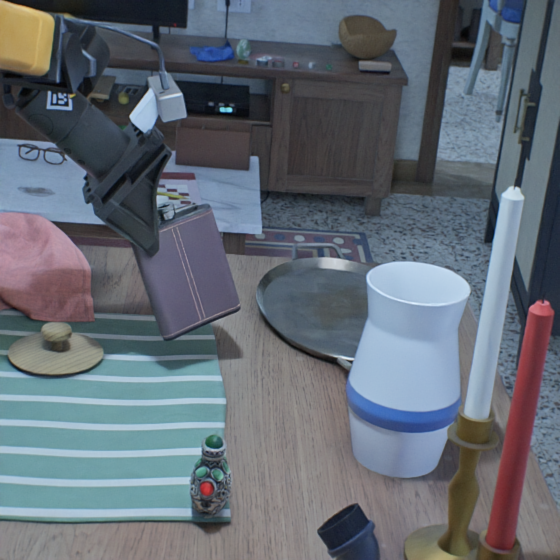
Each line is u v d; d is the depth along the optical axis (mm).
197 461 1041
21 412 1198
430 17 4142
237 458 1153
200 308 1275
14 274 1489
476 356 947
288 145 3851
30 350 1299
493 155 4758
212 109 3843
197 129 2895
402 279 1156
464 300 1087
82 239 3593
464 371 1361
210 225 1255
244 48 3731
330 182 3907
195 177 2859
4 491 1069
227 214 2643
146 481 1101
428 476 1151
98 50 1196
